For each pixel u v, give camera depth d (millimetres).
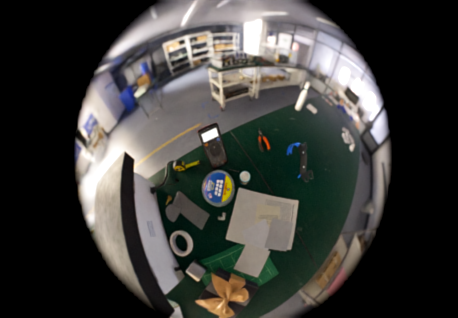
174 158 1436
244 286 189
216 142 411
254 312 119
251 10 1400
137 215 205
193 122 1818
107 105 1633
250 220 352
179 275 197
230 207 381
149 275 98
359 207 746
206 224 347
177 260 256
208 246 302
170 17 939
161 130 1788
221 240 316
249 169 459
